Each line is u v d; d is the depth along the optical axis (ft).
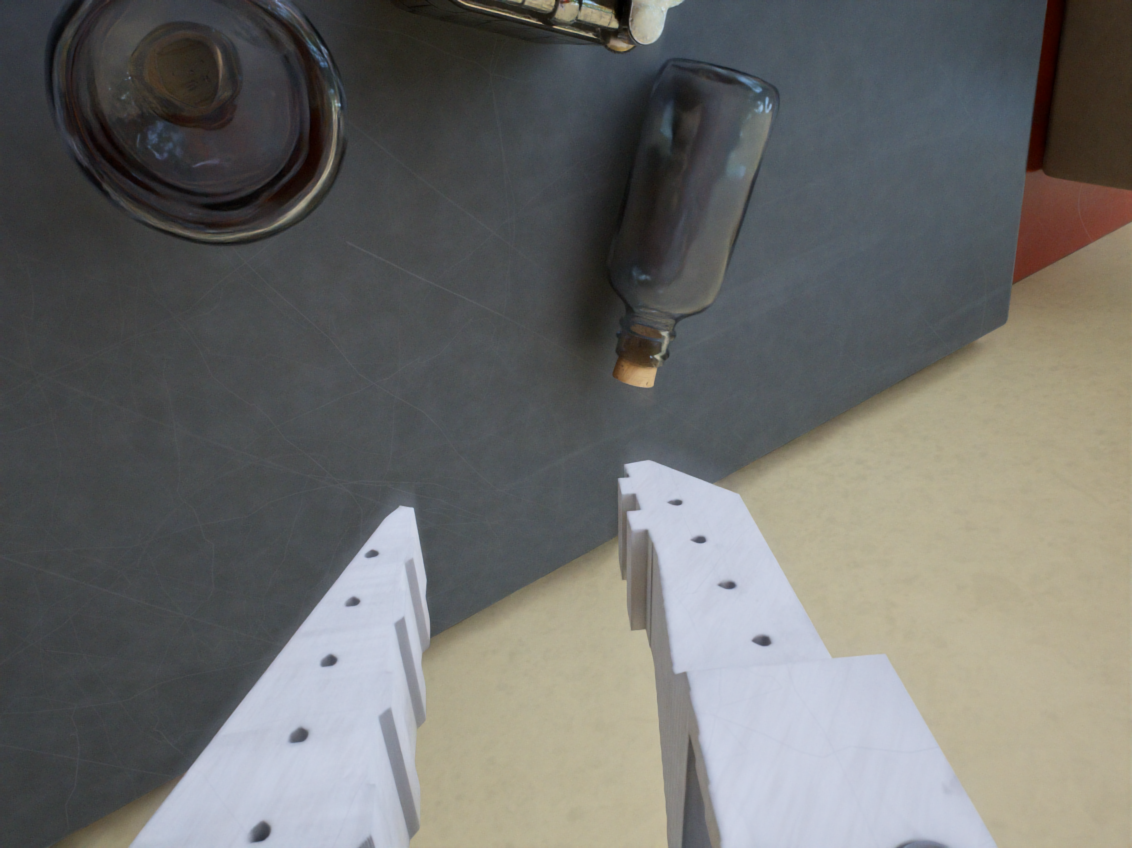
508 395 0.867
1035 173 1.313
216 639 0.836
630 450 0.994
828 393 1.126
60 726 0.796
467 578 0.964
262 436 0.755
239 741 0.227
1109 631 0.834
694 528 0.320
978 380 1.240
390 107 0.672
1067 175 1.264
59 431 0.667
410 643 0.288
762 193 0.903
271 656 0.880
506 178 0.750
